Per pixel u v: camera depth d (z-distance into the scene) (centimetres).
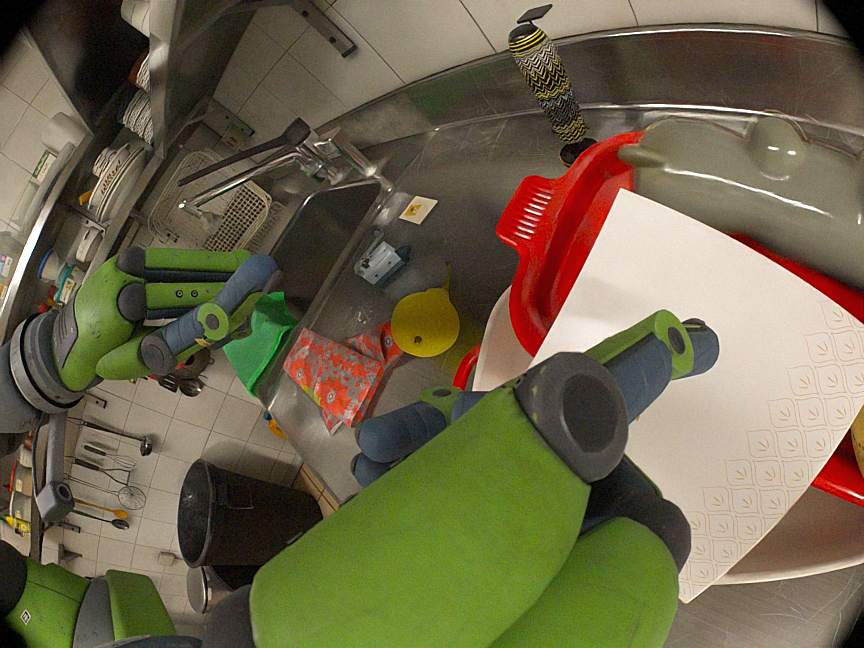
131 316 11.8
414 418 9.8
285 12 40.7
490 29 34.0
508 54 35.8
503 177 41.6
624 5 22.0
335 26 41.9
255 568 141.1
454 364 34.0
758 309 9.4
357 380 38.9
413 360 37.5
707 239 10.9
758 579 9.3
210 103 81.0
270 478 166.4
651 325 7.0
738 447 9.6
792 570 8.3
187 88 57.2
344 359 41.4
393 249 45.1
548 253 23.7
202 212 56.5
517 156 41.8
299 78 59.9
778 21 12.0
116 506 107.1
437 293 35.3
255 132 94.8
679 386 11.7
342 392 39.1
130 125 61.9
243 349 68.3
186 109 74.1
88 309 11.2
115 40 38.4
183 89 54.7
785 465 8.0
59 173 58.2
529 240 24.6
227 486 112.2
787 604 9.4
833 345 6.9
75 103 38.6
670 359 6.5
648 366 6.1
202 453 137.1
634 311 13.3
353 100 61.9
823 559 7.4
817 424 7.2
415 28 38.4
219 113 89.4
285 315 85.2
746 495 9.0
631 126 32.4
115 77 52.4
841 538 8.1
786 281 8.4
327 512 149.5
